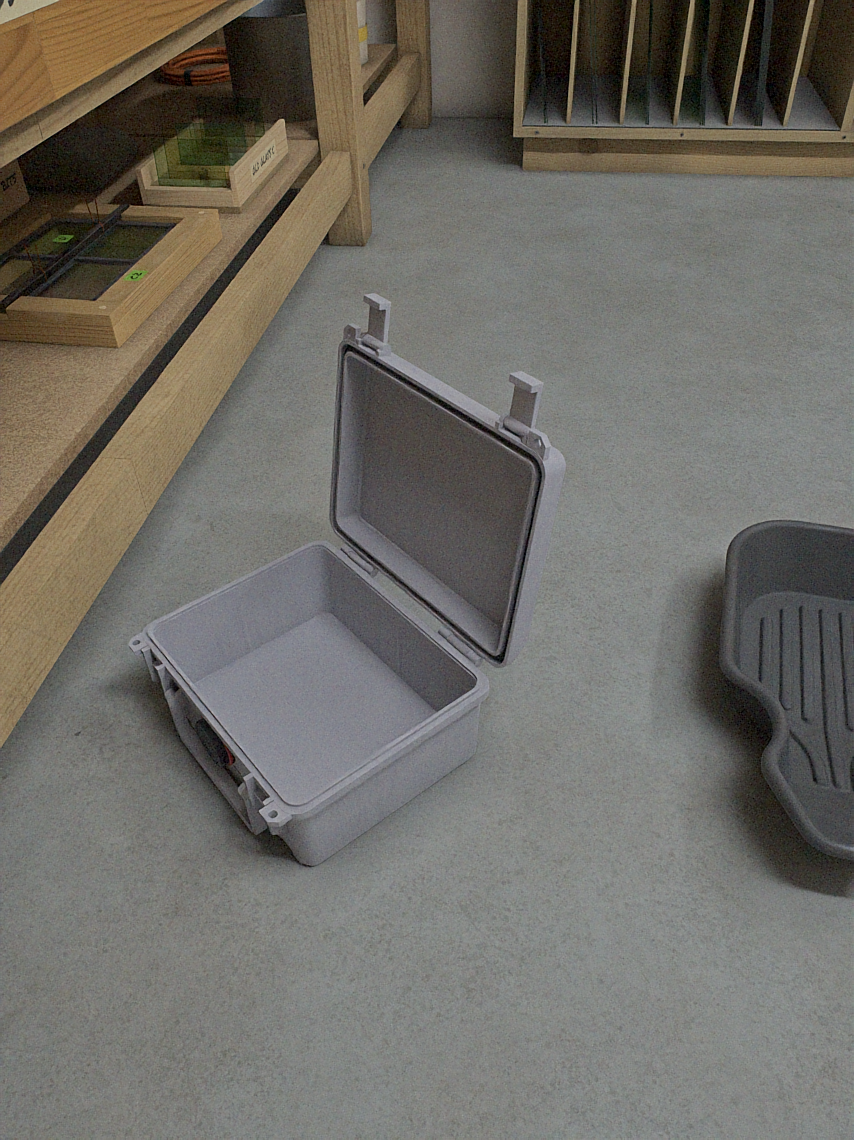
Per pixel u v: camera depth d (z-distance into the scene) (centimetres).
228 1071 61.0
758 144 188.3
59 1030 63.3
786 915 68.1
